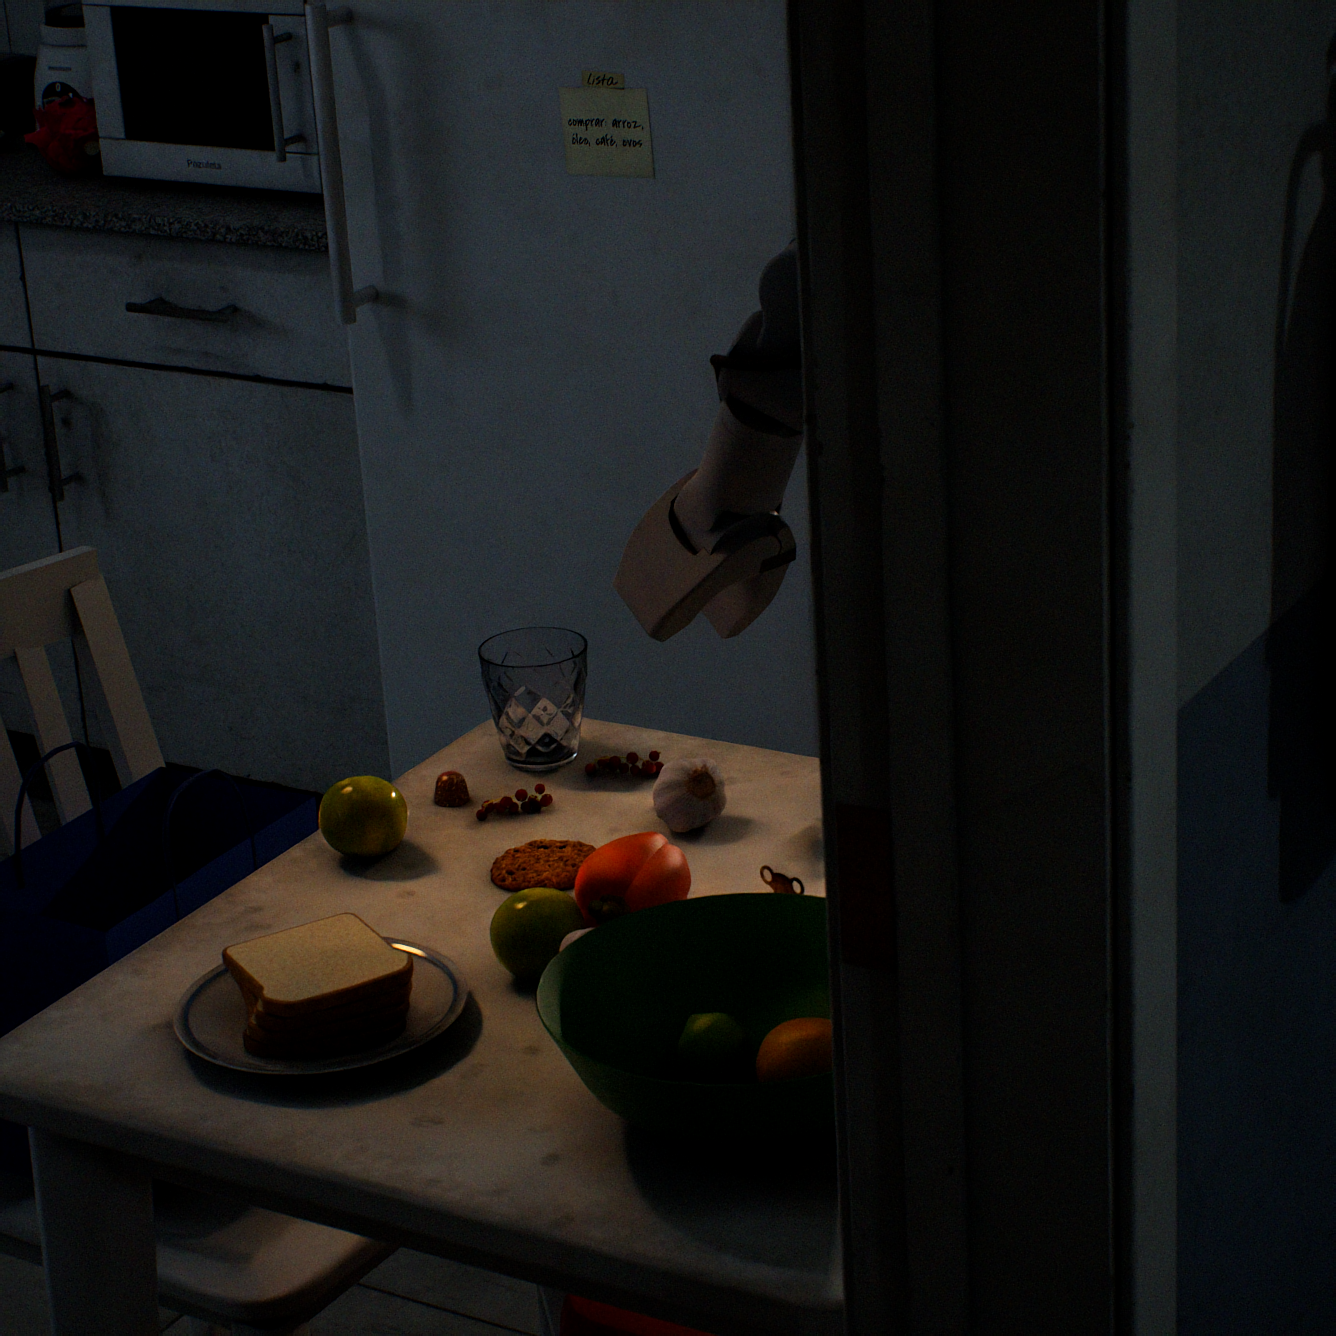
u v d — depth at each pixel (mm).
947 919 1585
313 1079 2095
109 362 3944
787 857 2370
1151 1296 1643
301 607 3912
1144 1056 1584
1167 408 1487
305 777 4008
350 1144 2013
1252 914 1727
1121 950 1554
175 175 3881
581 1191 1943
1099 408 1451
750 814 2446
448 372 3430
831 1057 1981
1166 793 1558
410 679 3611
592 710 3488
